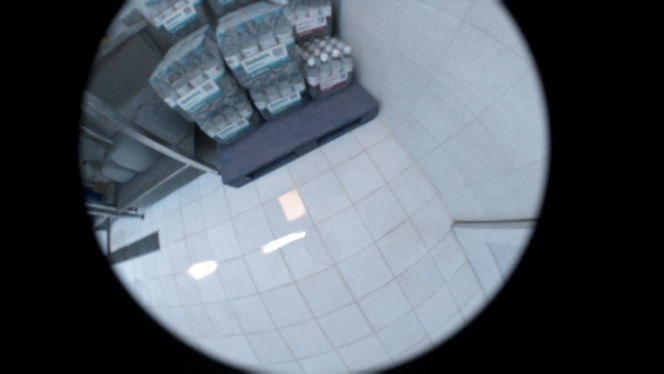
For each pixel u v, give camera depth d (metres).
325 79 0.643
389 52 0.499
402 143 0.718
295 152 0.749
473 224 0.367
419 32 0.333
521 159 0.184
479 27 0.173
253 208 0.660
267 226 0.614
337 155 0.737
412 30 0.350
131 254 0.526
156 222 0.650
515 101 0.168
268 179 0.722
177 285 0.460
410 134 0.627
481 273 0.302
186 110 0.416
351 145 0.752
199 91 0.395
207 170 0.664
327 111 0.704
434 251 0.454
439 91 0.383
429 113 0.468
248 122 0.634
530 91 0.127
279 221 0.620
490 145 0.271
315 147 0.745
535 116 0.130
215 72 0.381
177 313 0.370
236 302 0.439
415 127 0.575
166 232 0.617
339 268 0.497
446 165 0.475
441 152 0.481
